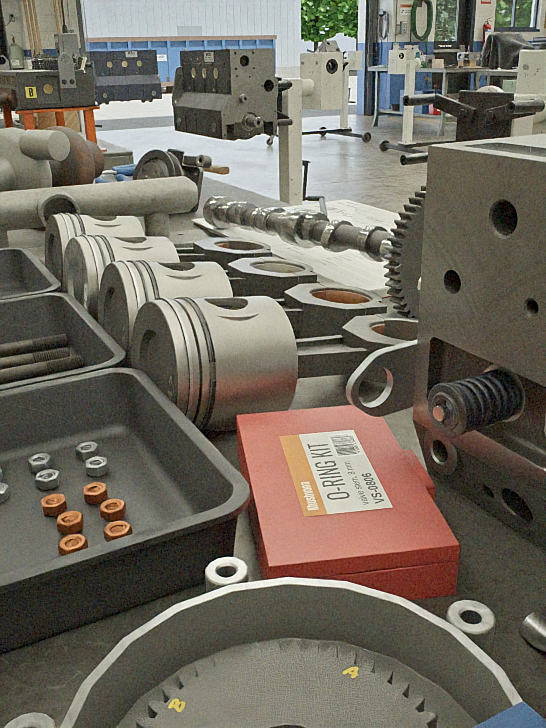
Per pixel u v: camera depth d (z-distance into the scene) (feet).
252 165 24.665
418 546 1.100
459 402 1.145
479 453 1.260
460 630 0.915
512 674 0.993
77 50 14.571
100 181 4.677
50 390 1.551
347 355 1.757
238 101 9.042
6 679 1.004
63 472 1.486
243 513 1.358
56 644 1.063
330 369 1.750
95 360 1.870
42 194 2.950
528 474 1.168
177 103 10.091
